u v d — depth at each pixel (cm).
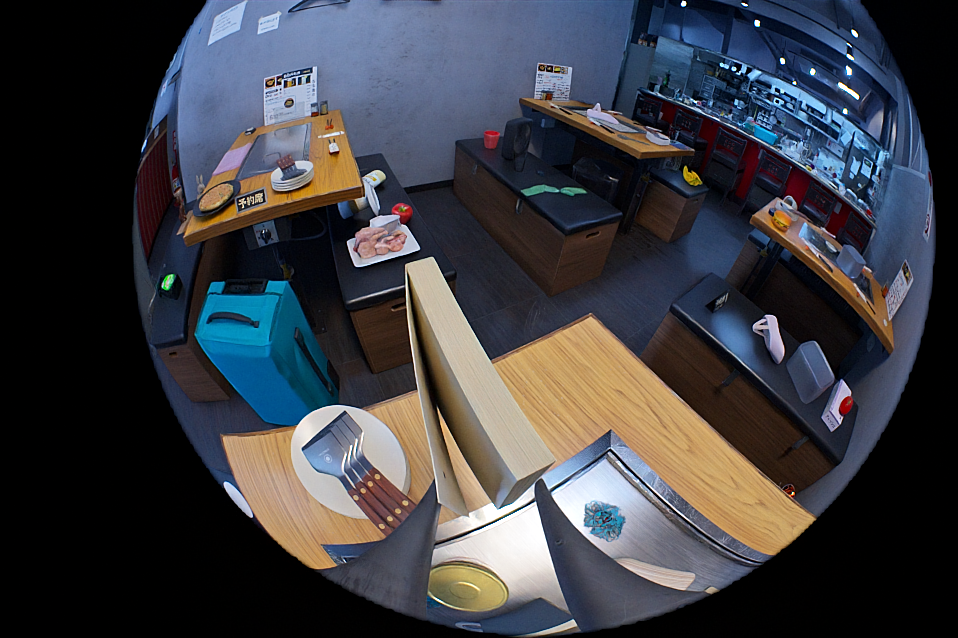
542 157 283.9
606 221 151.8
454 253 177.3
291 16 102.6
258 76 110.0
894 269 87.5
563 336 53.7
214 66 78.4
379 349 100.8
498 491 11.5
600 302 163.4
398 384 105.3
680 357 107.1
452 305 12.9
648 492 30.3
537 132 264.7
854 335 104.3
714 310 103.3
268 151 98.0
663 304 168.6
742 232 269.8
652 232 233.9
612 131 183.9
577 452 36.0
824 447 48.0
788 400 69.3
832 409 55.5
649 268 195.4
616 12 233.4
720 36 278.8
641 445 37.2
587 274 171.2
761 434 76.2
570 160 307.3
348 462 24.8
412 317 14.7
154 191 88.6
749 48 254.6
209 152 105.7
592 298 165.1
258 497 13.2
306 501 19.0
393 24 148.7
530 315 148.8
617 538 24.9
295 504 17.4
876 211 208.9
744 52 262.2
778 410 71.3
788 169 236.4
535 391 43.8
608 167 206.0
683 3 298.0
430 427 10.8
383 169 157.1
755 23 232.8
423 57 174.0
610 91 286.3
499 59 205.8
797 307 144.9
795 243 106.8
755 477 29.2
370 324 92.6
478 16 176.7
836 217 222.1
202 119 90.3
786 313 152.1
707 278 122.2
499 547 23.3
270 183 78.4
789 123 431.2
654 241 224.5
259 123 126.5
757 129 300.8
